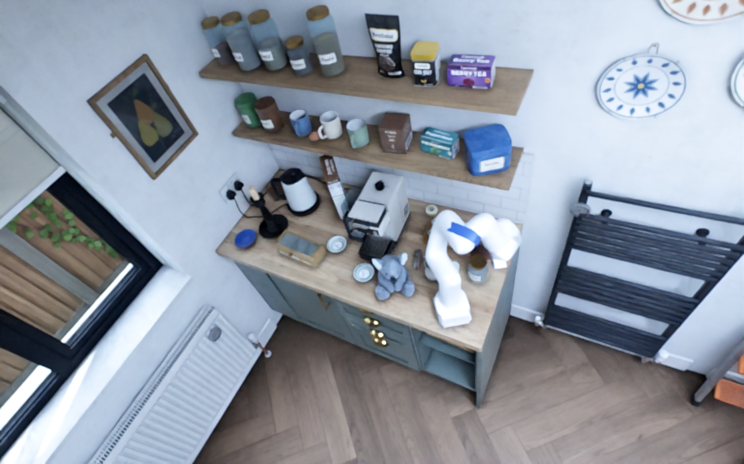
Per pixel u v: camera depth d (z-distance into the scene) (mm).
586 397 2231
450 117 1644
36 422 1758
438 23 1369
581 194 1526
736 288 1648
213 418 2388
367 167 2118
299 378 2629
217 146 2058
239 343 2420
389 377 2515
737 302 1701
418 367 2301
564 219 1785
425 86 1389
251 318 2638
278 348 2788
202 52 1853
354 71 1542
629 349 2133
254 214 2312
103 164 1588
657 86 1203
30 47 1302
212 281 2253
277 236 2175
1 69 1252
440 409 2346
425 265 1768
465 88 1341
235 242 2184
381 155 1721
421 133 1753
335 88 1499
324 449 2344
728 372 2062
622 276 1892
